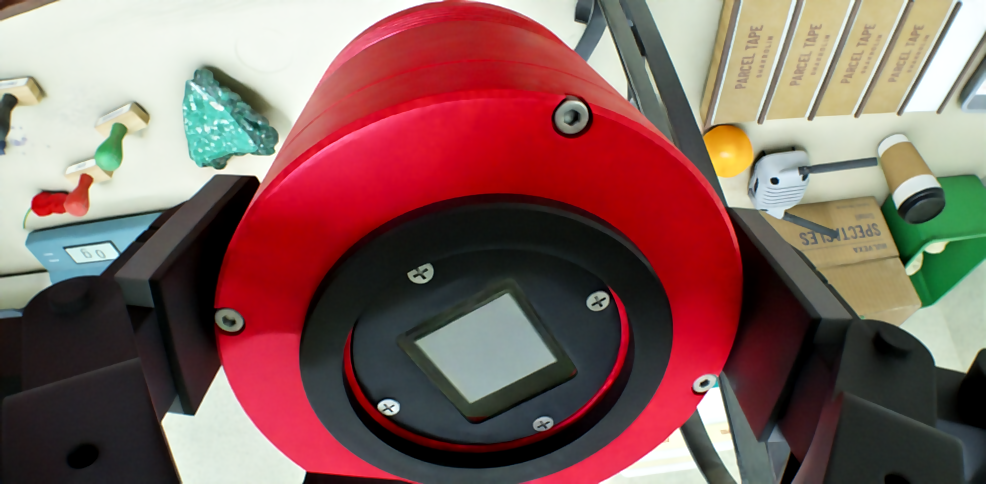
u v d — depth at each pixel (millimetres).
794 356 71
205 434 930
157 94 529
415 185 69
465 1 129
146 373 63
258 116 541
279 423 86
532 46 91
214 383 979
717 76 527
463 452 95
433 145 66
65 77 490
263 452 909
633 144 69
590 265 74
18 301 760
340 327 74
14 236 712
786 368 73
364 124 64
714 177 331
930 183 591
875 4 449
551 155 69
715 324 86
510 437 95
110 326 54
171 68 504
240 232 69
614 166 70
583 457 93
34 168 596
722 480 257
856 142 661
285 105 564
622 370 88
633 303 78
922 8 448
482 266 77
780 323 76
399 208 70
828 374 65
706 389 93
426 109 64
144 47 477
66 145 572
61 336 51
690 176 72
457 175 69
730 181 721
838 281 705
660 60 393
